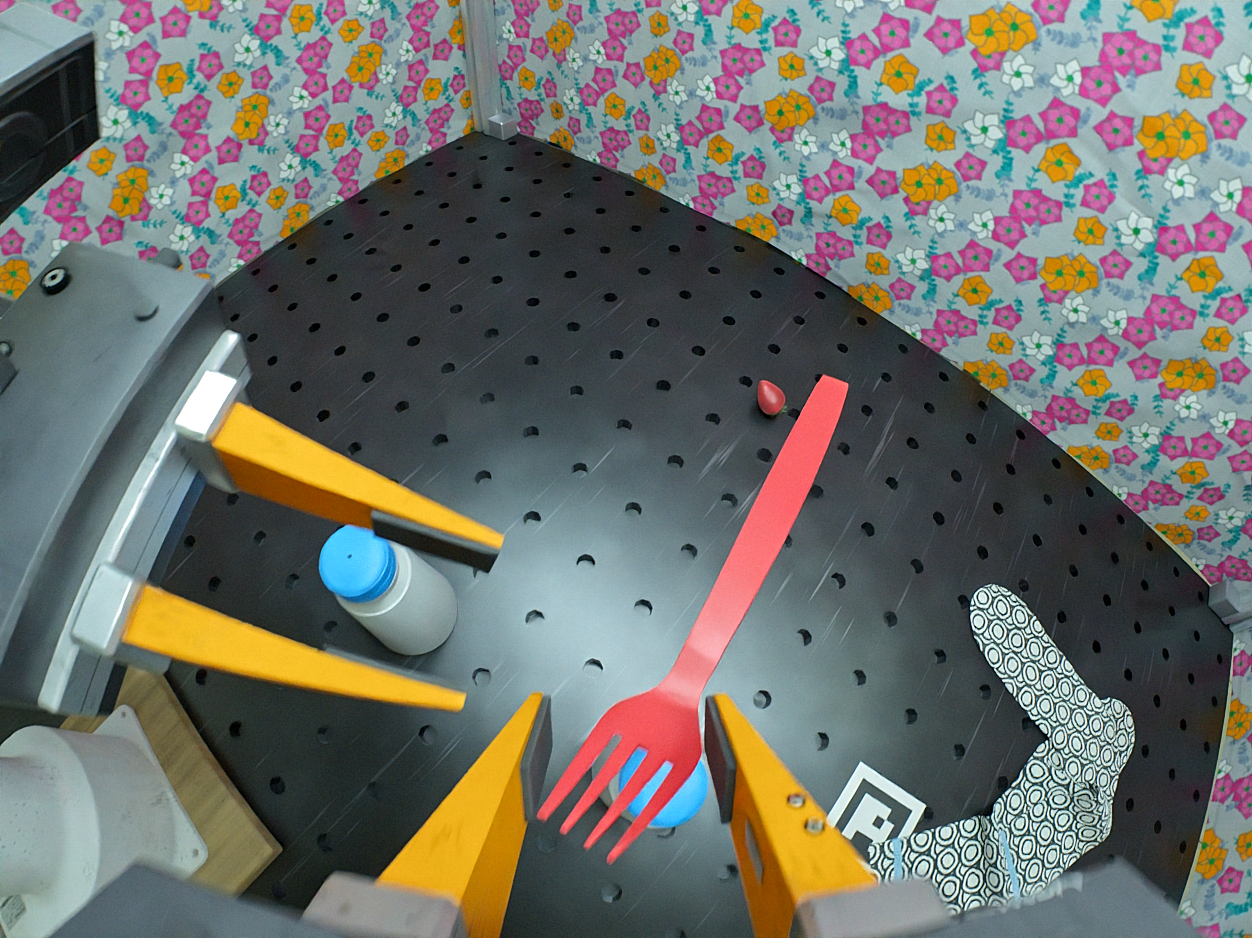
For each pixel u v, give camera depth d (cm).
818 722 31.3
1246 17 11.7
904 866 26.2
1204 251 23.1
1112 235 28.4
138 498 9.2
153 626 8.1
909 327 48.4
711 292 49.2
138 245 37.5
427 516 11.9
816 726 31.2
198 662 9.1
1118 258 29.0
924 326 47.0
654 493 38.7
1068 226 30.8
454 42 51.5
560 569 35.6
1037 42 23.0
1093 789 25.9
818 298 51.4
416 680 10.3
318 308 46.3
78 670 7.4
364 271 49.0
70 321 8.3
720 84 42.4
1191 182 21.2
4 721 24.5
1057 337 37.4
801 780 29.5
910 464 41.2
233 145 39.8
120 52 25.0
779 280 50.9
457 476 38.5
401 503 11.8
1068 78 23.3
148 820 20.8
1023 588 36.9
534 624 34.9
